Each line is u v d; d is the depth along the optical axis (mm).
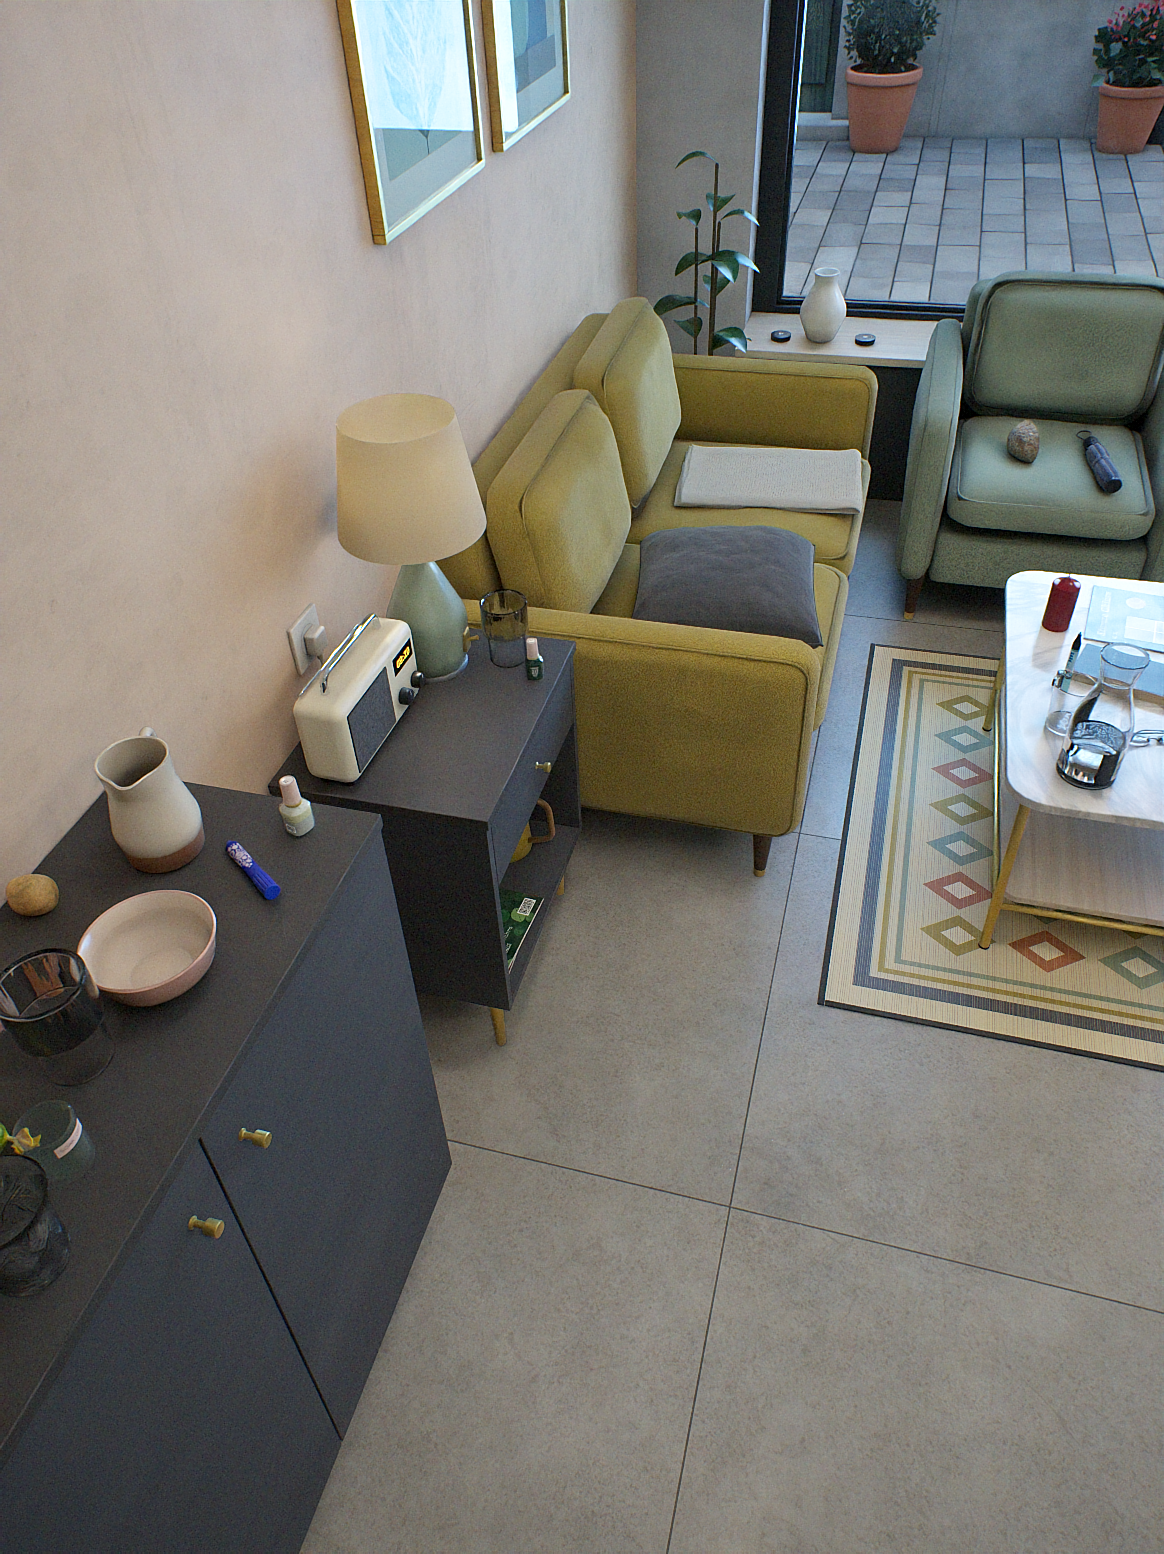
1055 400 2961
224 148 1427
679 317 3603
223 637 1581
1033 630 2312
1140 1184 1856
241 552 1594
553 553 2157
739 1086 2018
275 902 1223
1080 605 2374
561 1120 1979
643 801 2275
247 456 1573
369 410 1742
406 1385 1663
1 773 1209
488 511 2096
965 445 2993
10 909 1230
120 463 1320
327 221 1691
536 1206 1862
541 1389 1652
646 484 2674
